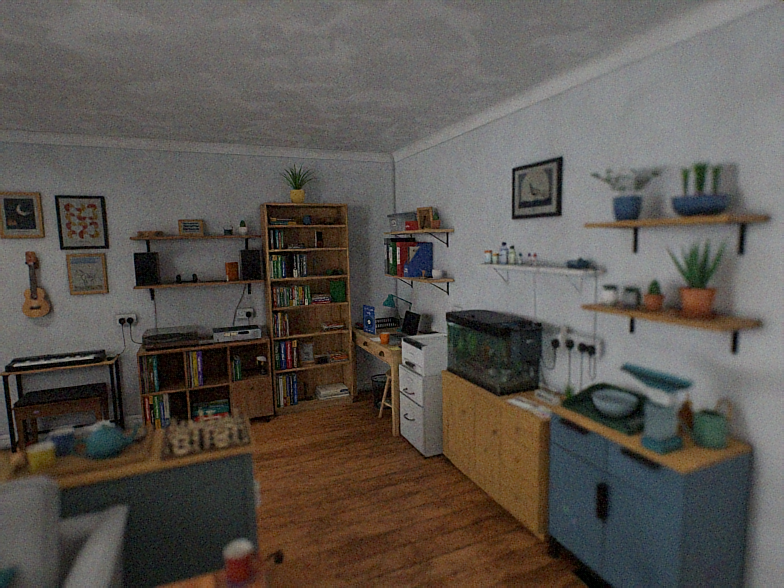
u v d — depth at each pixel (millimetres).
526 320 2831
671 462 1667
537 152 2800
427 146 4093
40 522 1459
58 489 1543
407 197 4566
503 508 2735
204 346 3821
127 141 3809
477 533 2508
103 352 3759
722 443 1743
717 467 1694
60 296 3748
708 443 1753
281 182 4367
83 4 1696
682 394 2042
